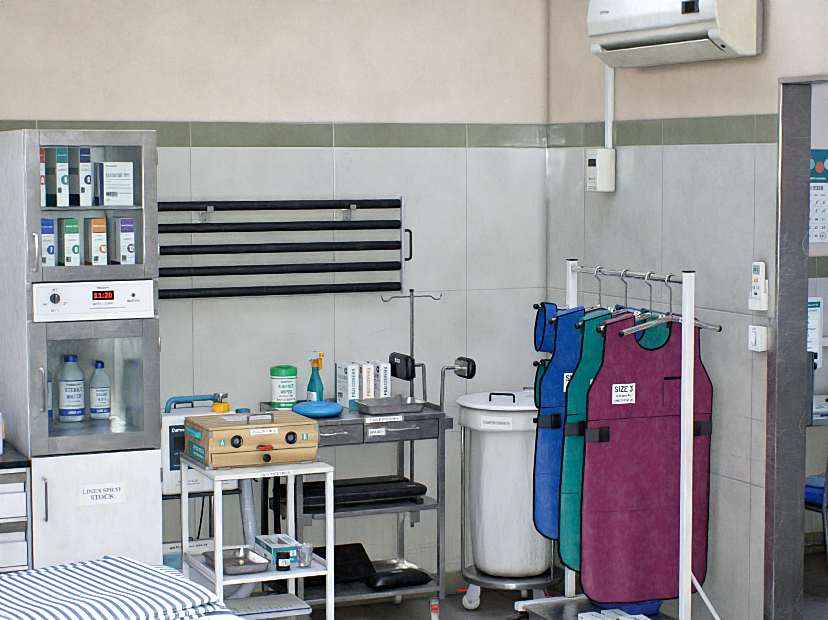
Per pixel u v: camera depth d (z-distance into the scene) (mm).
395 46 7080
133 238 6023
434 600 6820
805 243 5930
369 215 7083
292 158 6929
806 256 5936
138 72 6656
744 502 6133
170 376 6793
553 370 6398
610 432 6110
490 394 6926
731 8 5855
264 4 6840
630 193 6771
